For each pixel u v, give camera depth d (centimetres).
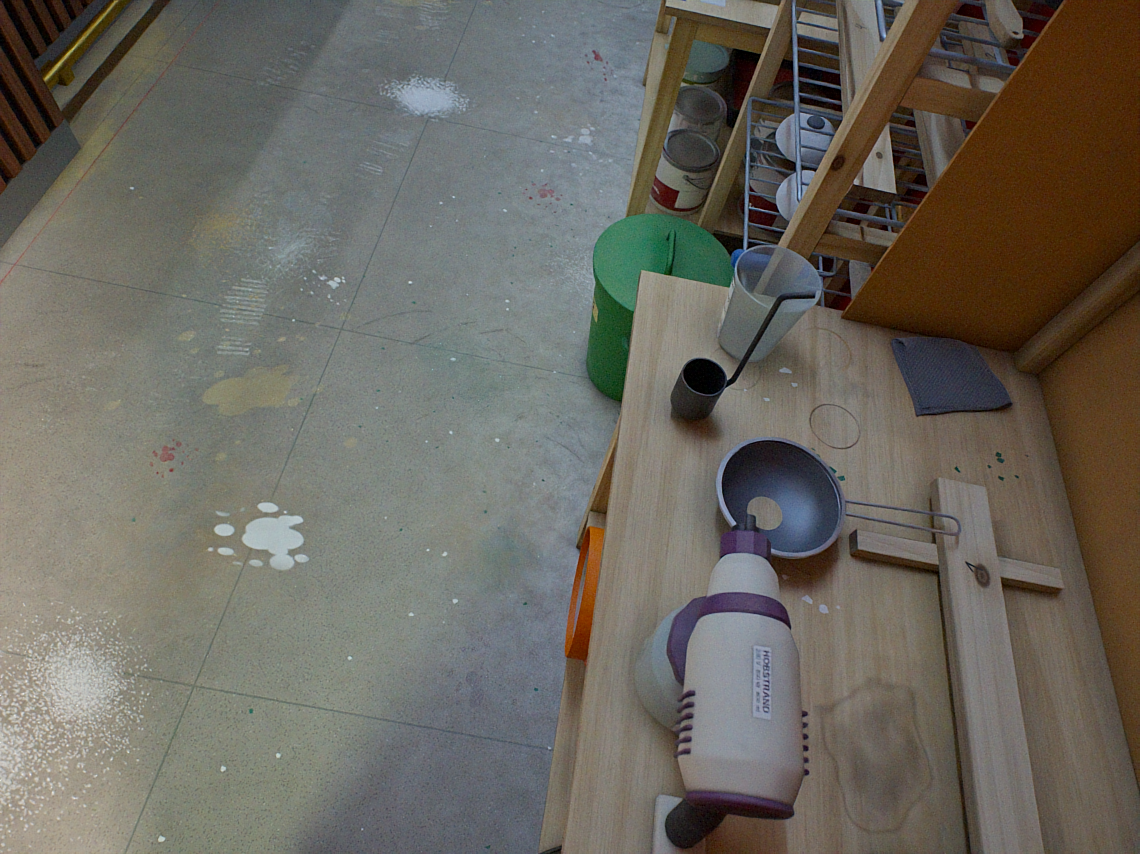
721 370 82.6
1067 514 87.6
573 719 123.1
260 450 164.2
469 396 179.1
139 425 163.5
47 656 136.7
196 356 174.7
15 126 178.5
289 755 133.6
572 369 187.6
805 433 88.6
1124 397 83.0
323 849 126.8
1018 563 80.8
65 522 150.1
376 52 245.1
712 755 48.9
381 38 249.5
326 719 137.5
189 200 200.0
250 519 155.6
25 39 201.9
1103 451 84.5
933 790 69.0
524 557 159.4
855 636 76.0
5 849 120.9
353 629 146.7
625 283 151.0
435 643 147.4
